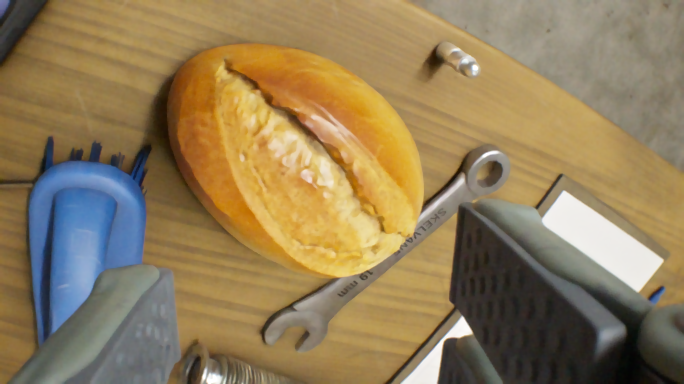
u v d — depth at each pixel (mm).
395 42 282
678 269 501
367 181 232
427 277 385
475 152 331
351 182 232
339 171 231
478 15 1256
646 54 1457
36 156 260
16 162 258
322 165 226
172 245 314
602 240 416
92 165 234
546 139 347
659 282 500
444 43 286
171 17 244
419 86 301
